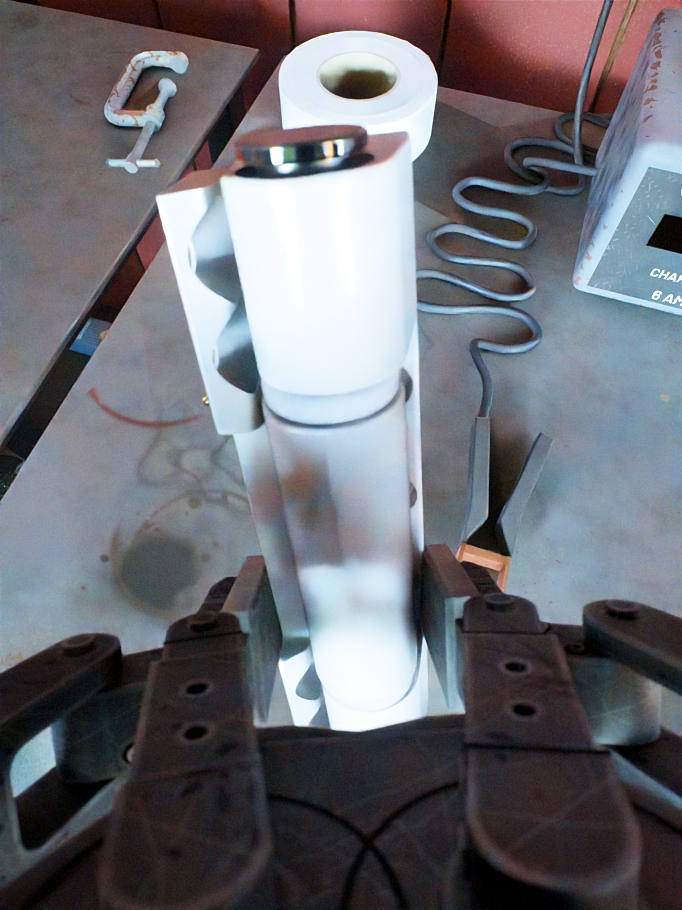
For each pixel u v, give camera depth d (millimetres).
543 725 58
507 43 721
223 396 93
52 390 1150
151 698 68
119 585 406
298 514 98
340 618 109
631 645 85
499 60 741
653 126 402
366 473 91
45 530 424
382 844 52
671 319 518
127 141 613
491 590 120
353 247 73
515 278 536
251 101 899
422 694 146
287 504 99
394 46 601
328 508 94
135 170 582
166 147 609
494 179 594
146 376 483
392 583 107
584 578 414
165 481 442
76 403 471
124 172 591
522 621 93
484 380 471
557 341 505
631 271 479
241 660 75
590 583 412
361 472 90
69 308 513
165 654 89
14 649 387
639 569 417
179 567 413
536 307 521
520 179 595
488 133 625
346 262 73
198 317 85
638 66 487
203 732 62
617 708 90
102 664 89
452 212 572
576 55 709
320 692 146
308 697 143
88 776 89
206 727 61
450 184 590
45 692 80
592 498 441
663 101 414
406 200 84
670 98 415
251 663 107
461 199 570
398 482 97
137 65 656
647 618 92
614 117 540
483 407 459
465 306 511
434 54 759
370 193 71
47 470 445
